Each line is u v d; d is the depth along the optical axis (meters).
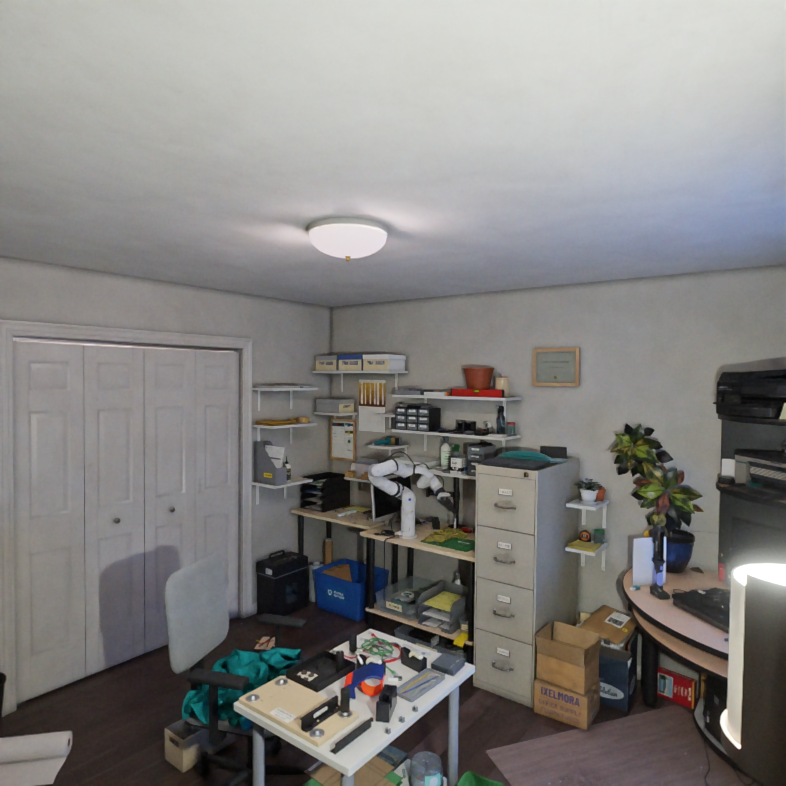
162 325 3.667
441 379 4.248
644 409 3.380
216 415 4.049
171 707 3.077
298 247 2.679
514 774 2.575
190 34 1.014
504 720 2.990
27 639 3.096
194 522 3.922
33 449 3.107
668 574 3.101
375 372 4.313
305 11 0.948
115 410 3.470
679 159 1.566
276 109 1.299
